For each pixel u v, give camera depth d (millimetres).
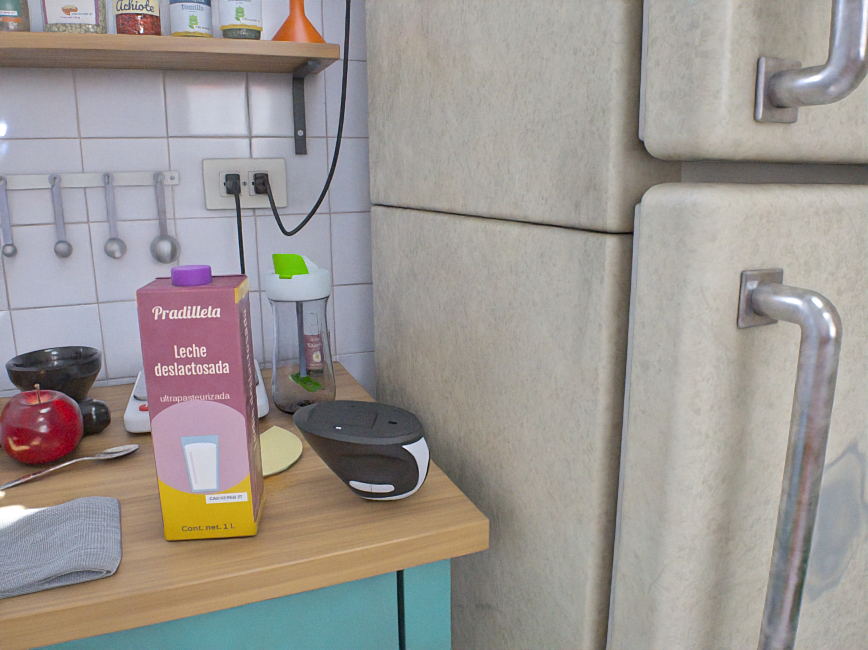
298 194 950
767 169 439
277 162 924
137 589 442
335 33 923
